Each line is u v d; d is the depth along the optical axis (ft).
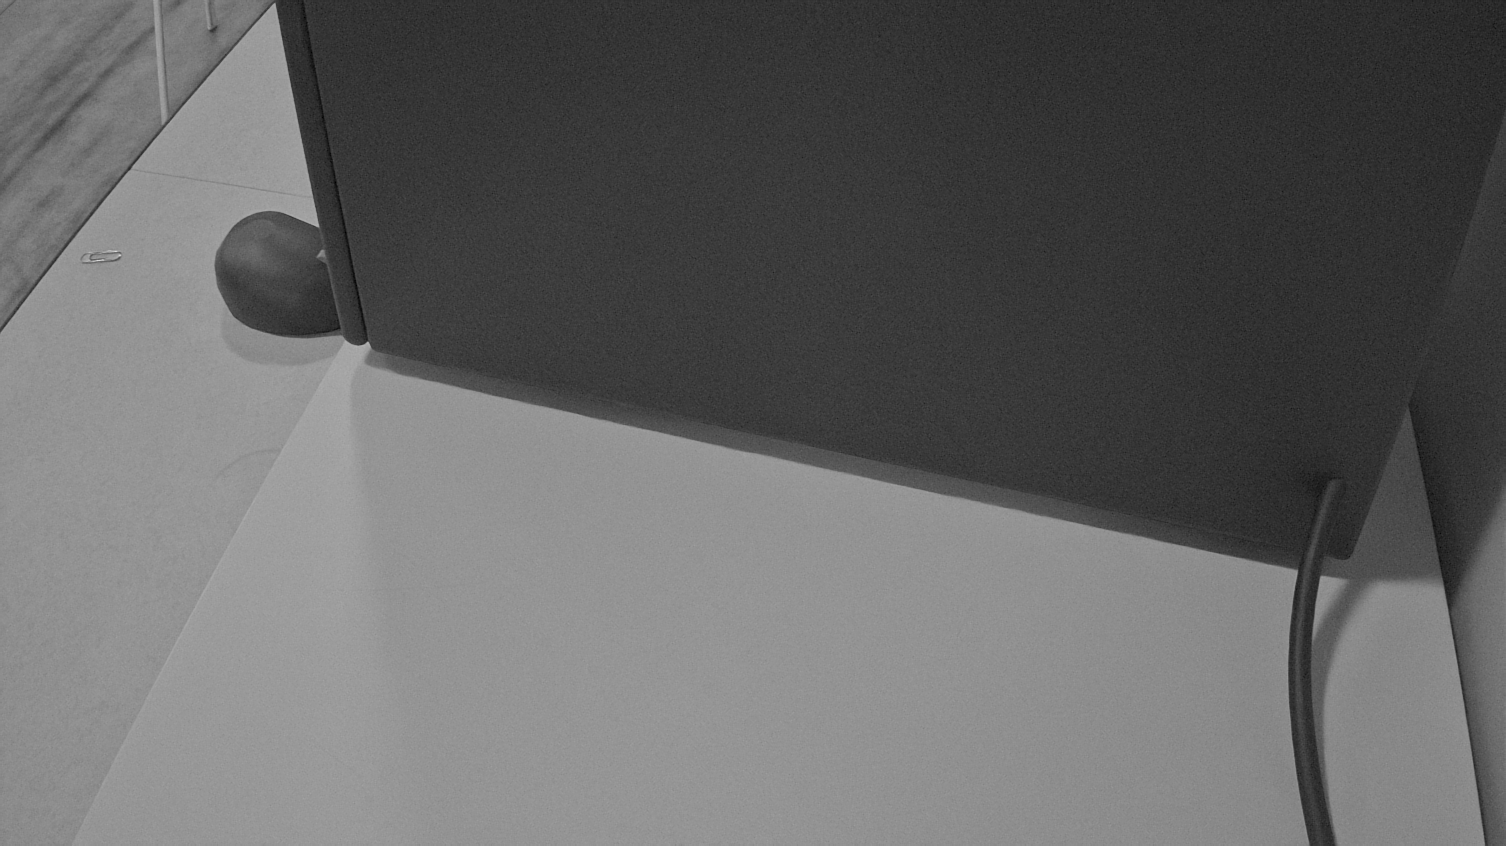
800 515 1.011
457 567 0.971
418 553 0.980
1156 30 0.751
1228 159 0.786
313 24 0.914
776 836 0.824
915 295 0.918
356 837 0.812
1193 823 0.824
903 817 0.833
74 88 7.696
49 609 1.720
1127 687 0.901
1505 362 0.919
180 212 2.391
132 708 1.614
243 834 0.808
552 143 0.923
